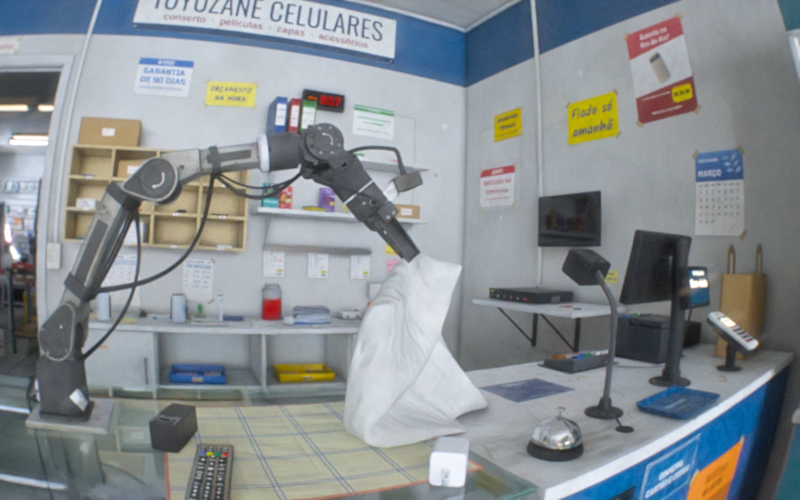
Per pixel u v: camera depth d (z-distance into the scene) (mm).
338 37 2440
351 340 2100
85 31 1775
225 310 2158
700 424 683
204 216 710
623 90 1765
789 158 1102
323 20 2398
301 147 676
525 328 2268
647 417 715
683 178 1512
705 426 719
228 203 2166
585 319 1926
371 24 2534
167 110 2022
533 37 2272
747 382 835
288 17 2303
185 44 2049
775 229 1159
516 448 629
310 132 673
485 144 2638
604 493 563
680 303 921
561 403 844
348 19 2467
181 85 2049
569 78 2051
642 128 1685
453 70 2792
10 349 3475
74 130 1788
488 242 2578
